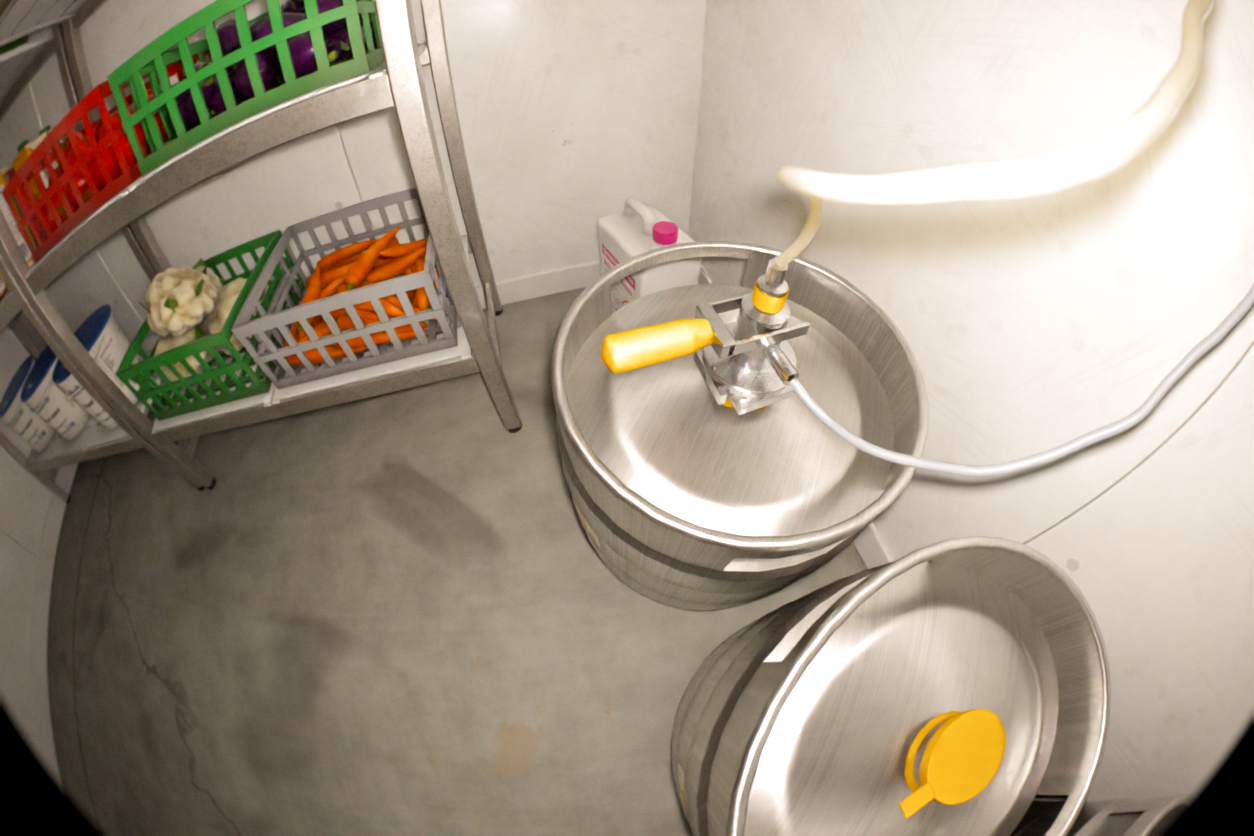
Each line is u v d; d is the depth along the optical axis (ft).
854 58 1.257
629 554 1.192
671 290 1.835
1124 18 0.282
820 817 0.440
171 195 0.828
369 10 0.955
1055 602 0.653
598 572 1.845
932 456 1.360
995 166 0.876
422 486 2.127
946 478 1.288
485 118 2.218
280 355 1.573
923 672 0.670
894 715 0.601
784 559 1.023
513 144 2.399
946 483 1.288
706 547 0.890
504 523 2.010
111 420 1.270
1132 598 0.414
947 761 0.406
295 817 0.555
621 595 1.763
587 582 1.807
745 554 0.873
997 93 0.772
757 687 0.711
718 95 2.303
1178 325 0.390
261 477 2.012
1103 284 0.613
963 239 1.074
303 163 1.926
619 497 0.946
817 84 1.508
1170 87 0.248
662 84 2.405
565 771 1.119
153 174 0.750
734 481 1.141
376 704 1.220
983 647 0.672
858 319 1.554
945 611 0.790
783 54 1.633
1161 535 0.379
